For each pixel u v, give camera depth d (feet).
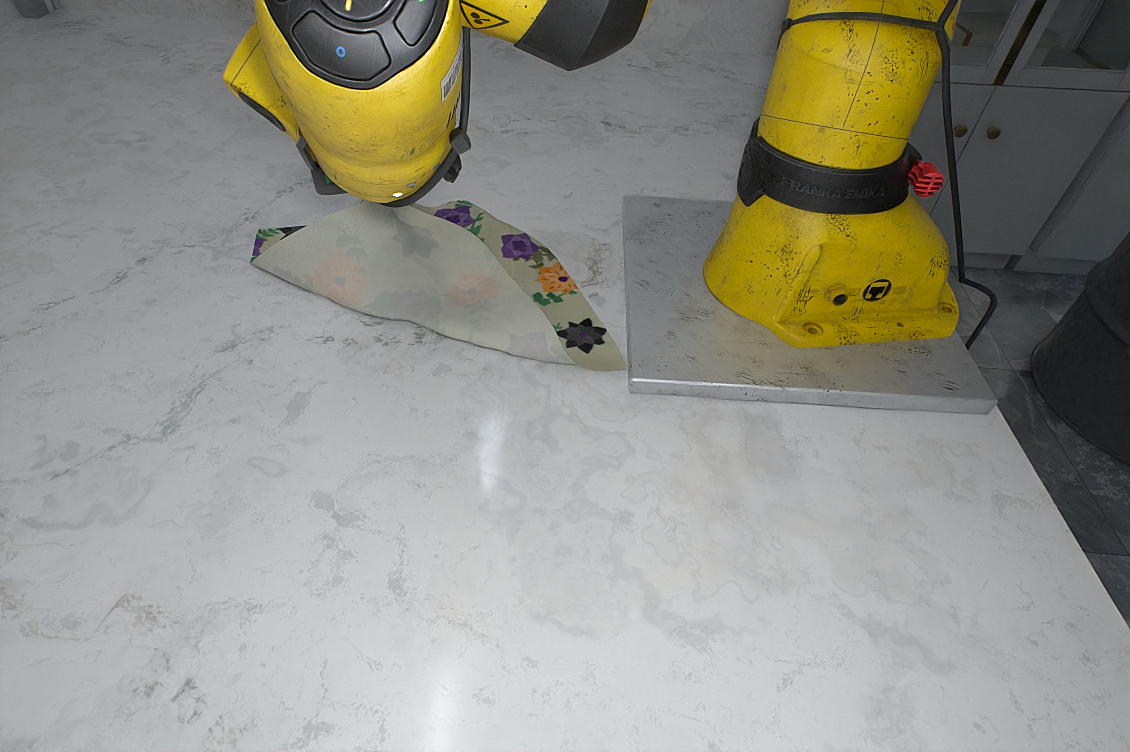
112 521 1.385
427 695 1.164
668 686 1.193
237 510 1.415
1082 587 1.373
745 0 3.397
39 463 1.482
